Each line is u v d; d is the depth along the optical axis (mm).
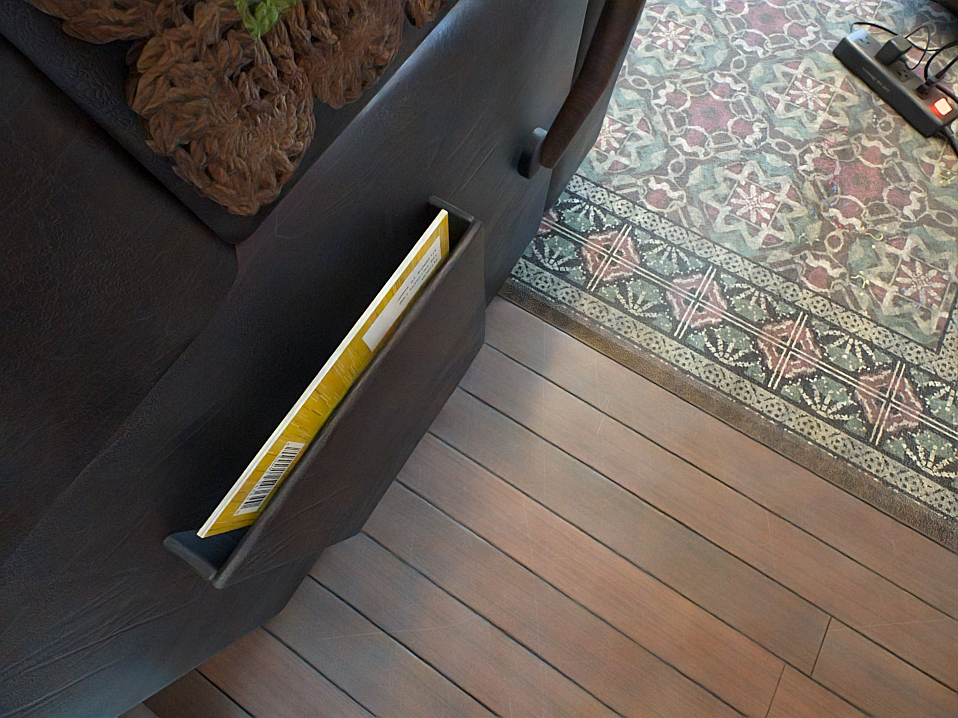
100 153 113
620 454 614
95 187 115
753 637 547
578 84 327
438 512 593
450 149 269
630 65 820
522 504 595
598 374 649
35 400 130
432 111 231
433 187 275
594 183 742
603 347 659
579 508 593
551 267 695
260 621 451
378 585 566
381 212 238
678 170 749
